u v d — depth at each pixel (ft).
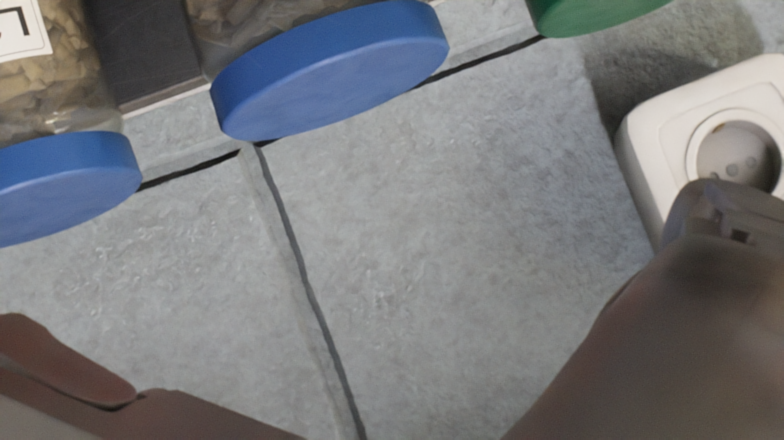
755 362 0.482
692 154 2.061
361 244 2.223
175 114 2.309
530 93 2.270
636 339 0.499
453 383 2.148
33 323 0.591
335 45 1.664
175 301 2.220
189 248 2.243
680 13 2.287
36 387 0.525
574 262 2.186
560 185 2.223
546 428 0.464
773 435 0.449
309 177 2.261
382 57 1.713
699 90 2.087
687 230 0.727
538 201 2.219
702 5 2.288
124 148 1.815
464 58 2.296
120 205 2.272
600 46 2.283
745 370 0.477
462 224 2.219
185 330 2.206
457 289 2.190
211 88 1.769
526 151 2.244
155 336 2.207
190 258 2.239
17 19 1.778
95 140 1.768
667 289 0.536
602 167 2.226
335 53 1.661
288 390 2.166
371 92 1.840
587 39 2.288
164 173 2.282
